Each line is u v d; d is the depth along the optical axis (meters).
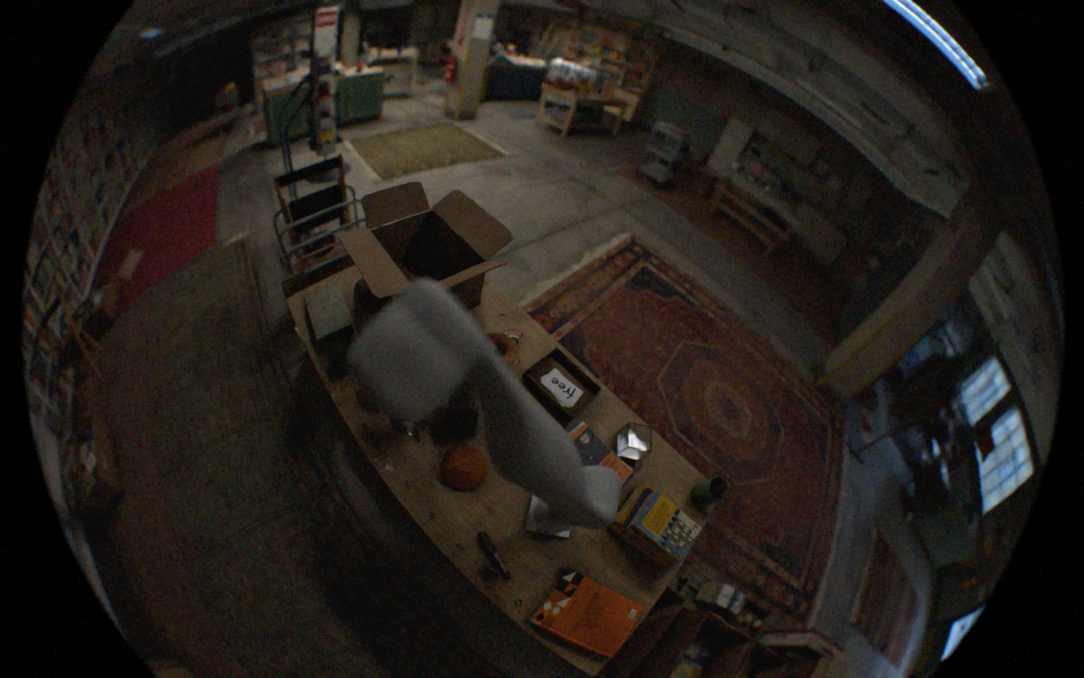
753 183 3.964
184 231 1.715
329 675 0.561
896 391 1.750
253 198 2.224
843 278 3.856
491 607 1.035
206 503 0.811
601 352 2.090
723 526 1.476
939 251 1.152
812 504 1.645
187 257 1.581
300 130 3.036
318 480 1.163
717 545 1.394
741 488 1.659
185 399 1.048
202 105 4.350
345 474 1.233
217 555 0.683
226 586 0.606
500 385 0.283
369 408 0.788
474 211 1.046
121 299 1.040
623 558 0.692
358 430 0.741
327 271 1.250
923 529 1.277
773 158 5.257
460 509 0.694
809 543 1.429
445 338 0.230
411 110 4.396
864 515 1.615
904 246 2.318
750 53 4.246
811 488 1.737
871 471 1.968
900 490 1.854
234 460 1.026
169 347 1.147
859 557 1.327
